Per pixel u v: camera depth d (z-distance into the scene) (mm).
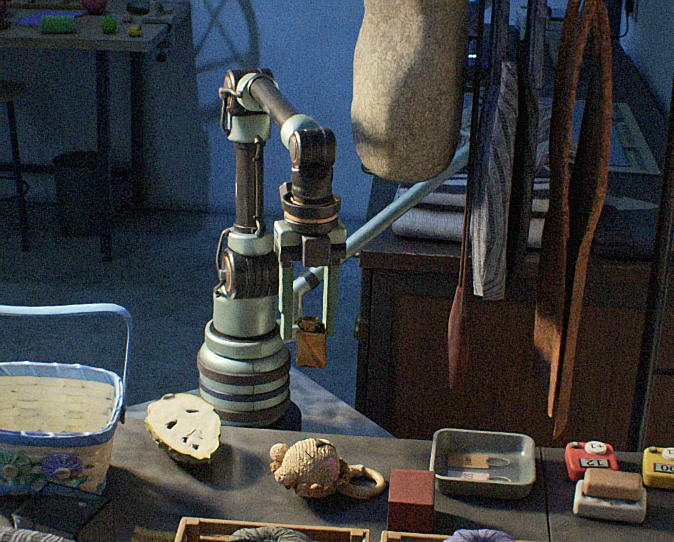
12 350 4167
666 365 2259
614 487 1508
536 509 1539
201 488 1561
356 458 1640
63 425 1596
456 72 1756
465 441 1658
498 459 1637
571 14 1810
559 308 1811
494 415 2321
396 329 2277
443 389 2311
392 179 1810
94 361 4119
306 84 5212
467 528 1498
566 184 1758
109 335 4301
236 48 5182
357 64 1810
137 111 5227
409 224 2248
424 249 2234
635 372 2269
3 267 4808
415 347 2286
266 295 1906
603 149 1746
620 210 2351
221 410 1964
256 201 1865
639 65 3822
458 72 1768
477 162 1778
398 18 1723
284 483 1516
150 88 5271
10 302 4516
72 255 4942
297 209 1566
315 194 1567
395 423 2344
